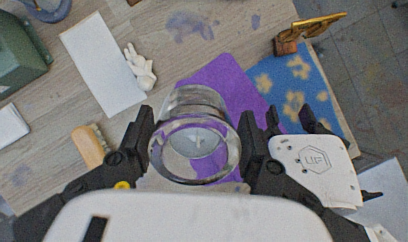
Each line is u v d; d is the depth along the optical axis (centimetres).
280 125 47.4
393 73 121.6
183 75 46.7
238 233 6.3
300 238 6.4
